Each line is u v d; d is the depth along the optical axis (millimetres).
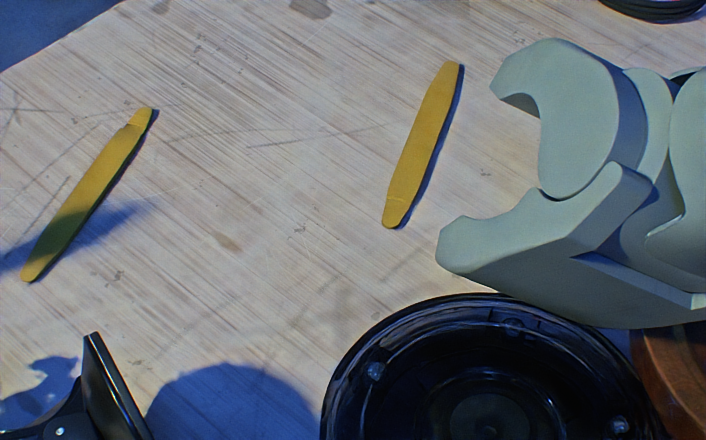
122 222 587
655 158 382
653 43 673
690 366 482
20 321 547
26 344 539
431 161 613
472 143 622
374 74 657
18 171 610
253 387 523
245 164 613
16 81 656
